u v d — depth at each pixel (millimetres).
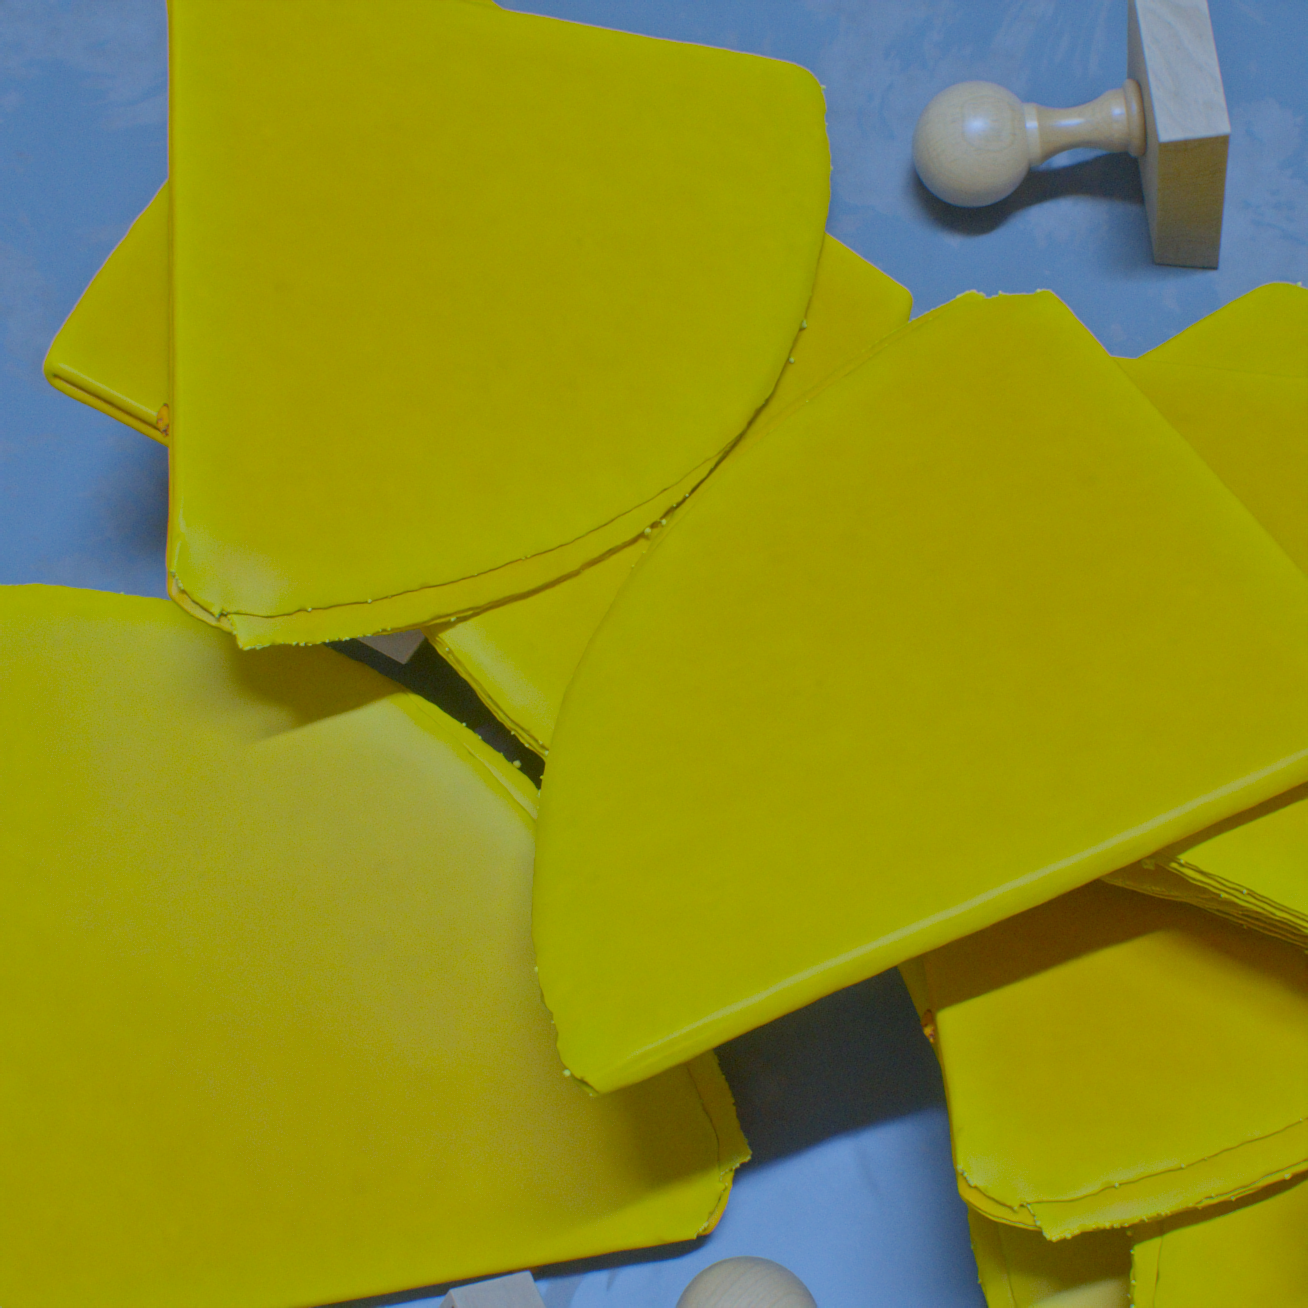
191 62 509
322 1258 484
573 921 429
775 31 638
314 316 494
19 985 495
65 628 506
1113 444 485
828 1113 512
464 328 508
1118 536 463
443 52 540
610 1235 483
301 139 513
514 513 493
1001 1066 434
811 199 569
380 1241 484
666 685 469
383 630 475
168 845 498
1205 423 519
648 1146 486
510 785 501
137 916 496
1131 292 602
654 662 475
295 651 505
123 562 571
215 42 515
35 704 503
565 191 537
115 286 512
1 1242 487
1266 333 566
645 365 525
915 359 527
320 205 507
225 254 491
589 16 641
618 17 640
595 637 490
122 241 523
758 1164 508
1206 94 550
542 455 502
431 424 494
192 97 506
